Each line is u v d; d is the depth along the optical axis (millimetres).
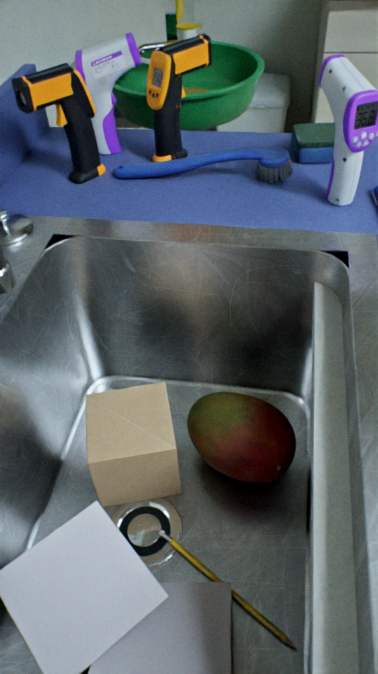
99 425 629
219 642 503
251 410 635
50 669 488
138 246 656
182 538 631
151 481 640
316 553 409
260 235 643
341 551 409
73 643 502
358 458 430
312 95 2264
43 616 517
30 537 638
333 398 514
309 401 750
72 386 745
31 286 614
